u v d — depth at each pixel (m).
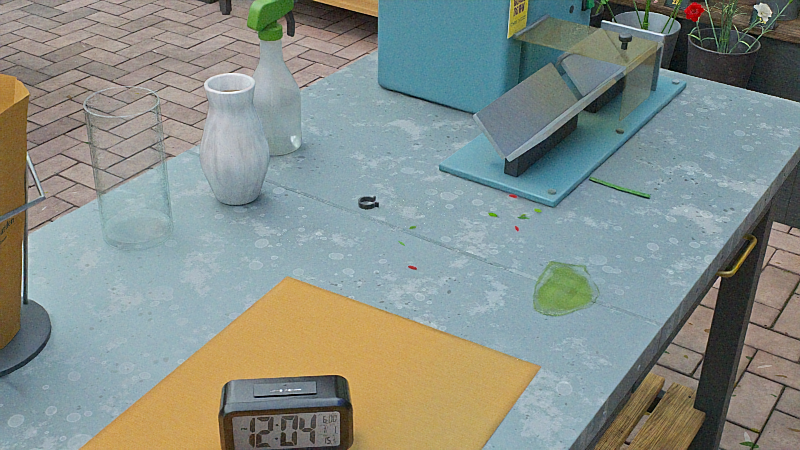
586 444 1.156
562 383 1.193
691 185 1.601
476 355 1.233
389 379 1.192
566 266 1.401
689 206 1.546
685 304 1.362
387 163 1.641
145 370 1.197
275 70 1.601
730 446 2.408
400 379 1.193
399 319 1.290
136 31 4.560
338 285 1.351
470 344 1.251
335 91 1.871
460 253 1.423
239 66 4.246
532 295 1.342
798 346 2.736
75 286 1.336
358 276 1.370
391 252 1.421
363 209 1.518
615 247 1.445
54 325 1.265
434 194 1.560
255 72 1.614
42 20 4.642
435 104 1.833
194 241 1.434
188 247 1.421
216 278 1.359
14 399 1.150
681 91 1.905
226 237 1.445
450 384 1.187
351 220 1.491
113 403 1.148
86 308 1.296
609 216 1.516
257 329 1.267
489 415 1.143
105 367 1.200
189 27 4.609
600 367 1.220
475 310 1.311
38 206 3.262
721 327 2.062
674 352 2.702
